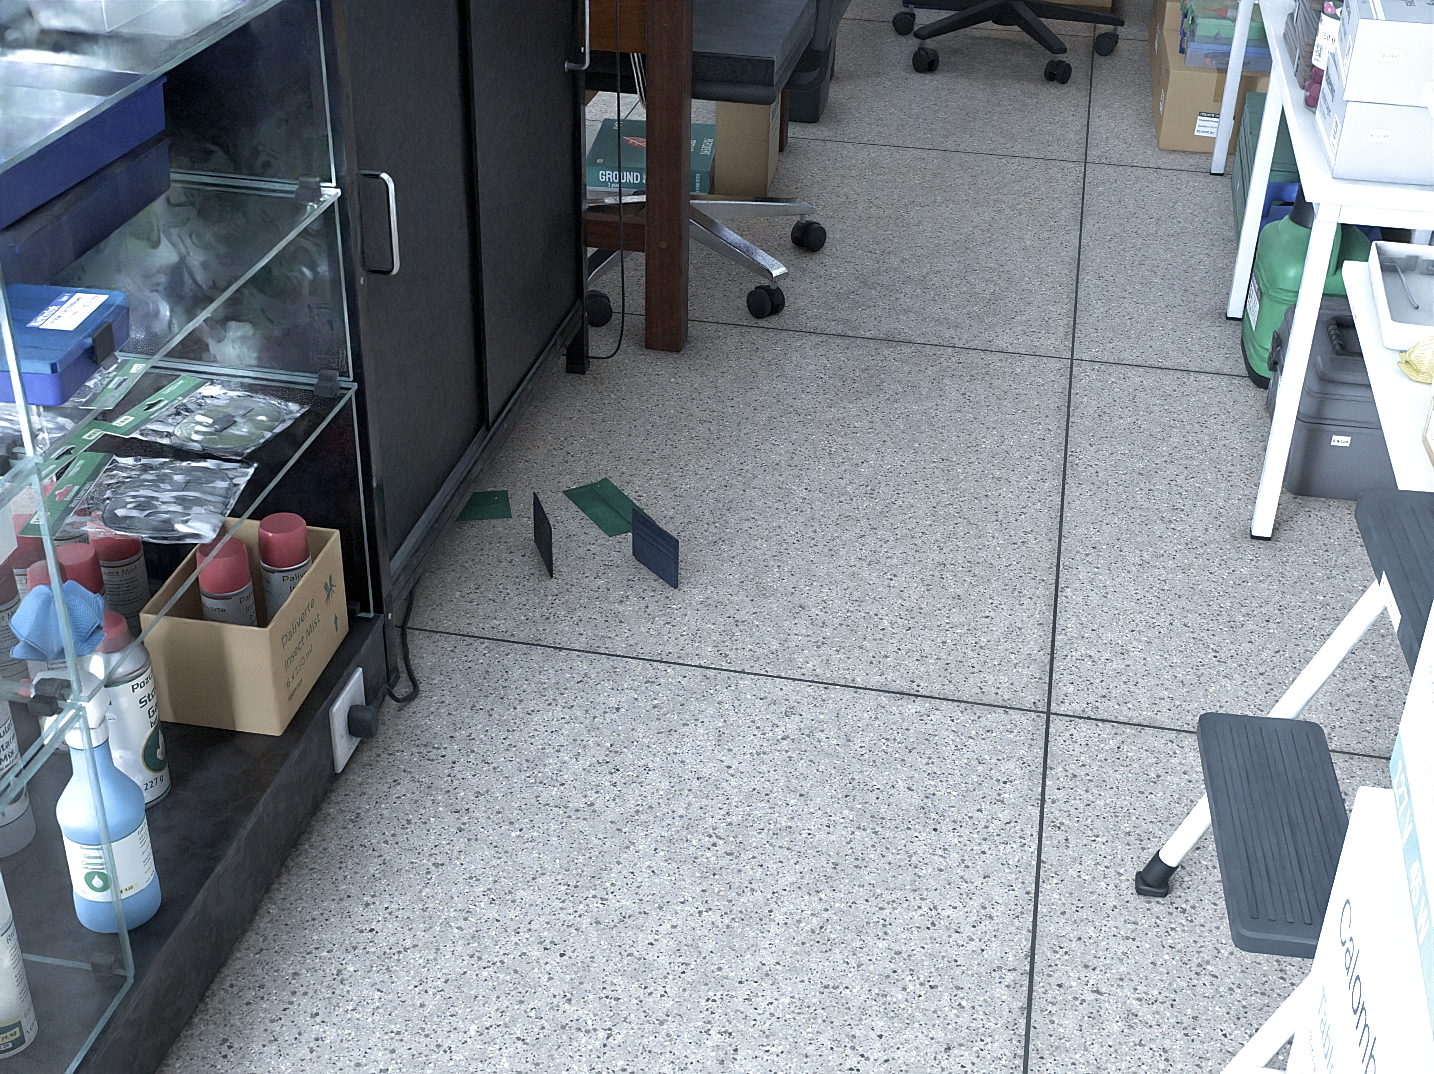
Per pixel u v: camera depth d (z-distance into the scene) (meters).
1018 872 1.866
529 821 1.917
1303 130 2.364
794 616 2.272
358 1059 1.628
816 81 2.974
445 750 2.019
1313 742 1.677
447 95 2.123
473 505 2.484
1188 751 2.051
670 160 2.775
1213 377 2.905
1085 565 2.395
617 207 3.170
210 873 1.658
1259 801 1.602
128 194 1.675
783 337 3.000
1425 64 2.114
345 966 1.727
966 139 3.911
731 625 2.251
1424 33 2.098
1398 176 2.188
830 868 1.864
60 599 1.450
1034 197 3.608
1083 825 1.934
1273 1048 1.485
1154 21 4.441
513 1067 1.624
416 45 2.001
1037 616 2.285
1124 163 3.799
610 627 2.240
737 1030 1.669
